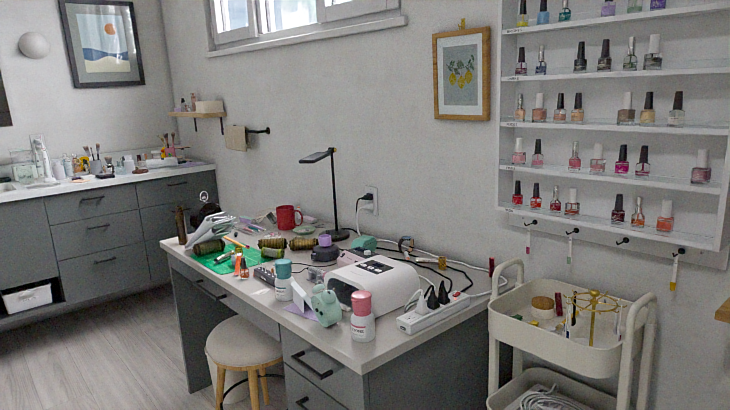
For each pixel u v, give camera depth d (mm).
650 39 1085
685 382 1223
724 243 1053
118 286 2878
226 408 2182
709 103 1061
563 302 1400
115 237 2824
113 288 2861
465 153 1602
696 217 1123
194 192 3085
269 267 1747
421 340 1248
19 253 2535
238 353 1742
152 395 2302
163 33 3339
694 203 1120
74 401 2286
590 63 1234
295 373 1424
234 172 2941
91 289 2785
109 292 2850
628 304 1260
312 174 2308
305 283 1591
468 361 1438
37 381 2462
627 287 1286
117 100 3221
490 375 1387
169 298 3370
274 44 2299
